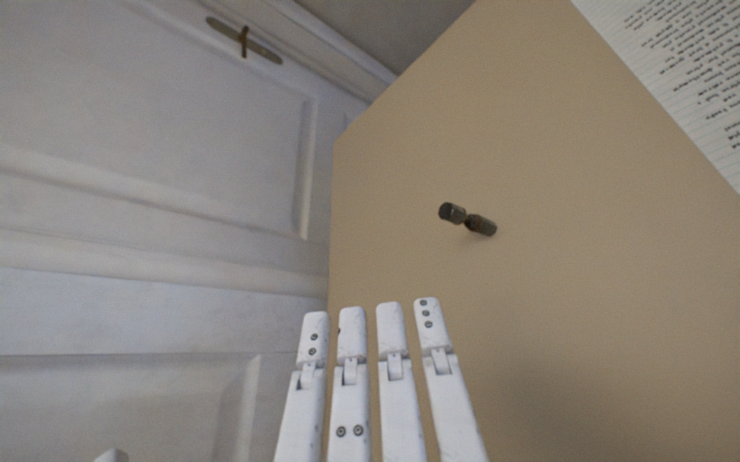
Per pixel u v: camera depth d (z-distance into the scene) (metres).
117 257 0.492
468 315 0.344
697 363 0.200
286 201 0.866
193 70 0.805
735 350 0.189
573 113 0.302
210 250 0.698
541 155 0.318
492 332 0.316
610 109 0.276
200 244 0.689
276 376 0.552
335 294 0.583
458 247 0.377
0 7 0.591
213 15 0.895
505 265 0.322
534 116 0.335
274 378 0.549
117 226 0.603
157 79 0.739
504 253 0.326
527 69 0.356
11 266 0.417
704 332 0.201
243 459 0.486
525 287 0.300
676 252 0.220
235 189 0.781
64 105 0.608
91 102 0.639
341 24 1.045
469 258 0.360
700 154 0.222
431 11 1.001
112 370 0.425
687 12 0.247
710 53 0.230
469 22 0.457
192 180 0.721
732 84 0.217
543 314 0.281
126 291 0.454
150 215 0.644
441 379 0.118
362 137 0.643
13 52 0.583
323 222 0.923
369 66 1.114
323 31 1.002
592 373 0.243
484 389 0.309
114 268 0.485
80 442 0.383
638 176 0.248
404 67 1.205
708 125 0.222
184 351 0.477
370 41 1.102
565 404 0.252
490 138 0.376
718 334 0.196
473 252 0.358
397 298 0.443
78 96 0.628
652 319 0.222
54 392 0.384
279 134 0.920
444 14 1.009
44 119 0.582
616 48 0.284
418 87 0.523
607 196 0.262
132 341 0.441
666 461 0.201
